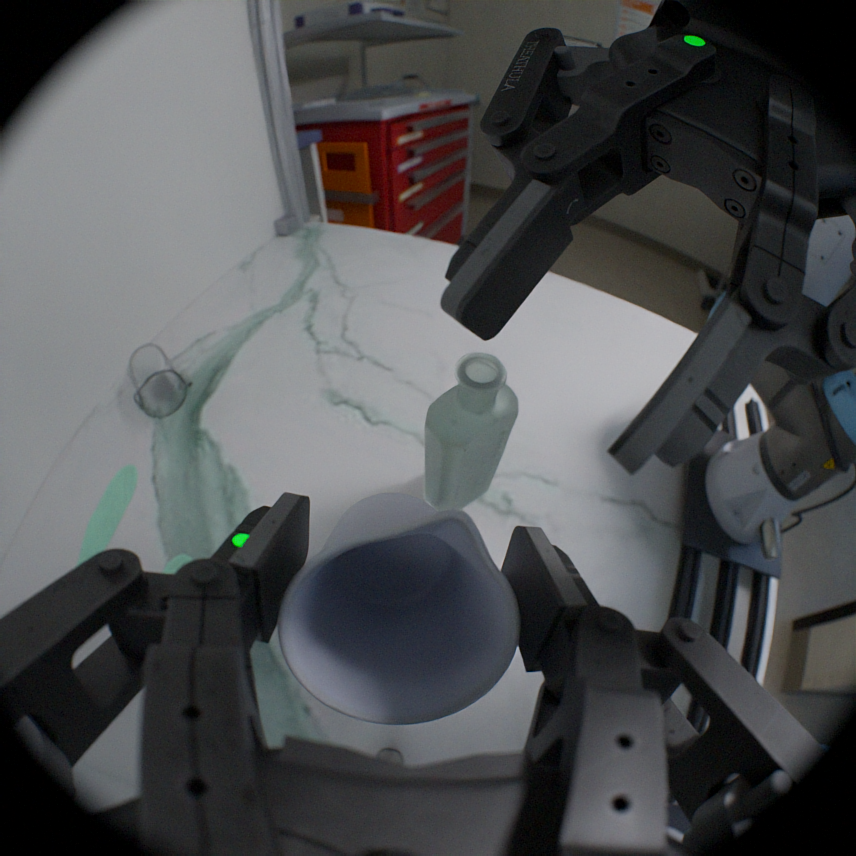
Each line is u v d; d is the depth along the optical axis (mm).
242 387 433
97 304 364
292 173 579
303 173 771
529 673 257
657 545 318
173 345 486
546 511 345
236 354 468
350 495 355
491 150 2103
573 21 1039
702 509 310
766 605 242
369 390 429
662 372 456
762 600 246
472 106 1074
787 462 216
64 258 277
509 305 83
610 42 1062
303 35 558
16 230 183
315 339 480
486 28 1292
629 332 501
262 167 540
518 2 1048
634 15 815
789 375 52
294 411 412
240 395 426
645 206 1889
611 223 2134
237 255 603
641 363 464
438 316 505
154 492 346
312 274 575
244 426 399
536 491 357
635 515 338
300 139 629
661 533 325
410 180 993
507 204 71
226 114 393
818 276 164
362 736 224
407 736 226
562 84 67
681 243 1937
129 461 367
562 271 1828
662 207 1820
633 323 515
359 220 1035
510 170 78
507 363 455
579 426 402
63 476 346
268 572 63
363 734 225
